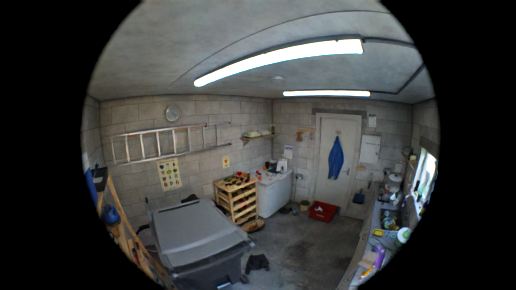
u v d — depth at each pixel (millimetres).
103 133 1003
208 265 673
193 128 2081
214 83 1421
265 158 3430
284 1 257
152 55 479
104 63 289
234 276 1011
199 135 2189
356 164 2279
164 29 311
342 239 1809
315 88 1709
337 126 2518
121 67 444
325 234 2056
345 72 863
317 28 383
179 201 1956
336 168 2497
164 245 710
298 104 2976
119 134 1220
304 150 3013
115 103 1117
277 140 3440
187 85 1360
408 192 1148
